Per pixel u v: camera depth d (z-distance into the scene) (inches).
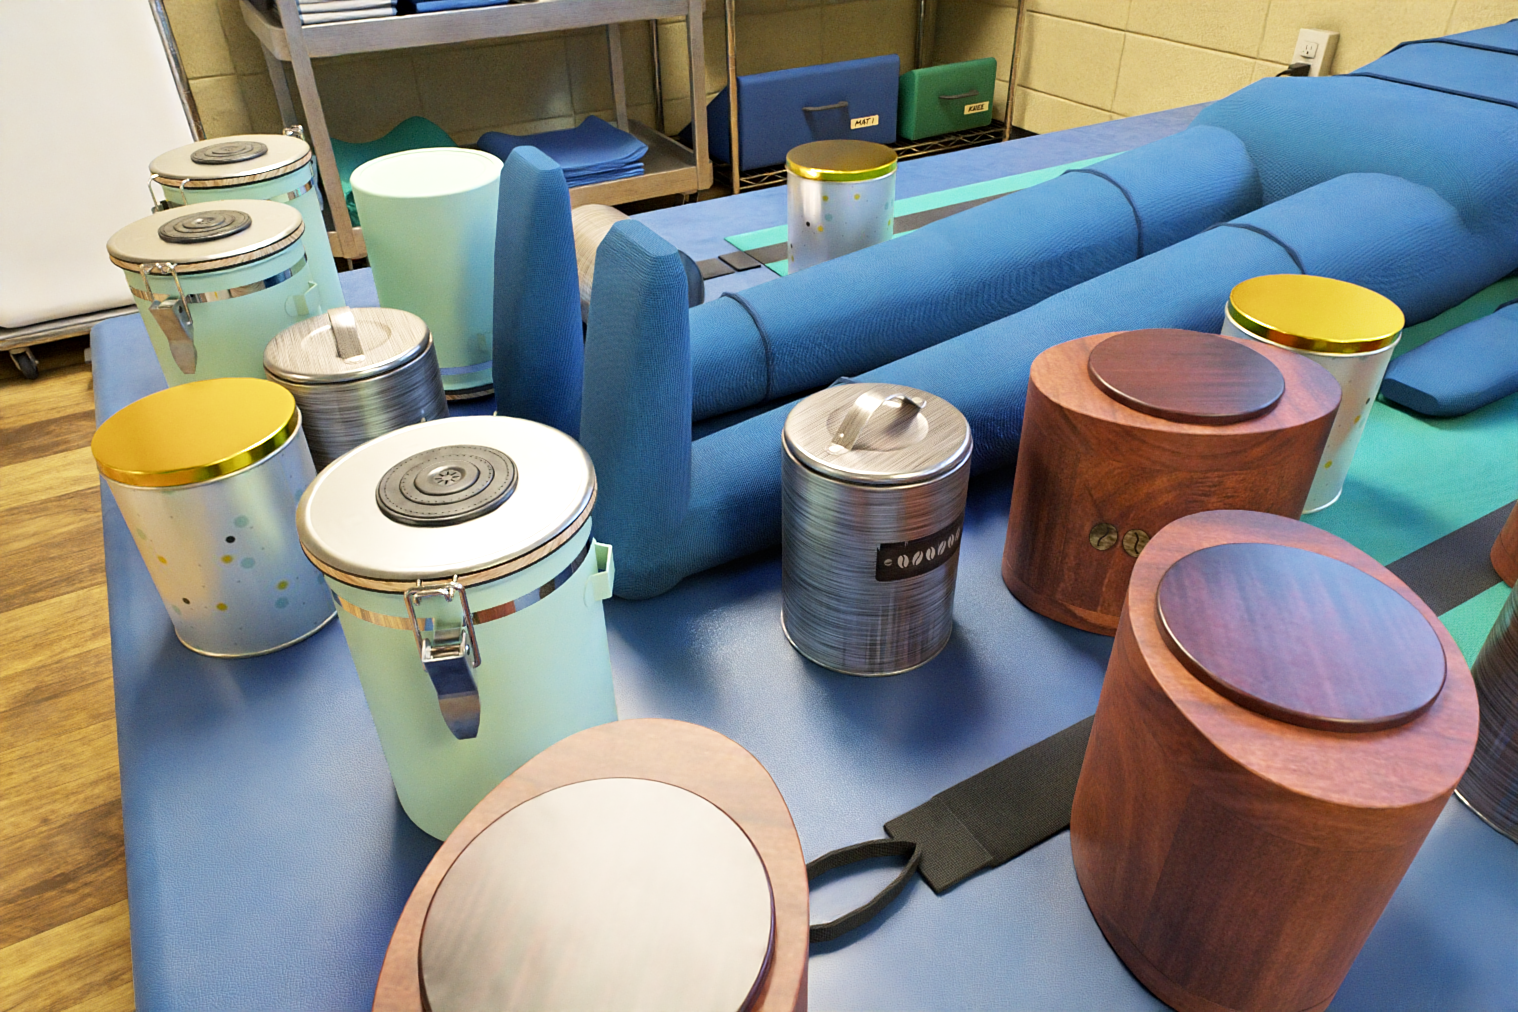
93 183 75.68
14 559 61.56
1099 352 24.60
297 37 75.66
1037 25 114.53
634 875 12.97
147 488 22.47
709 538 26.40
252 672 25.09
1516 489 30.56
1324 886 14.97
